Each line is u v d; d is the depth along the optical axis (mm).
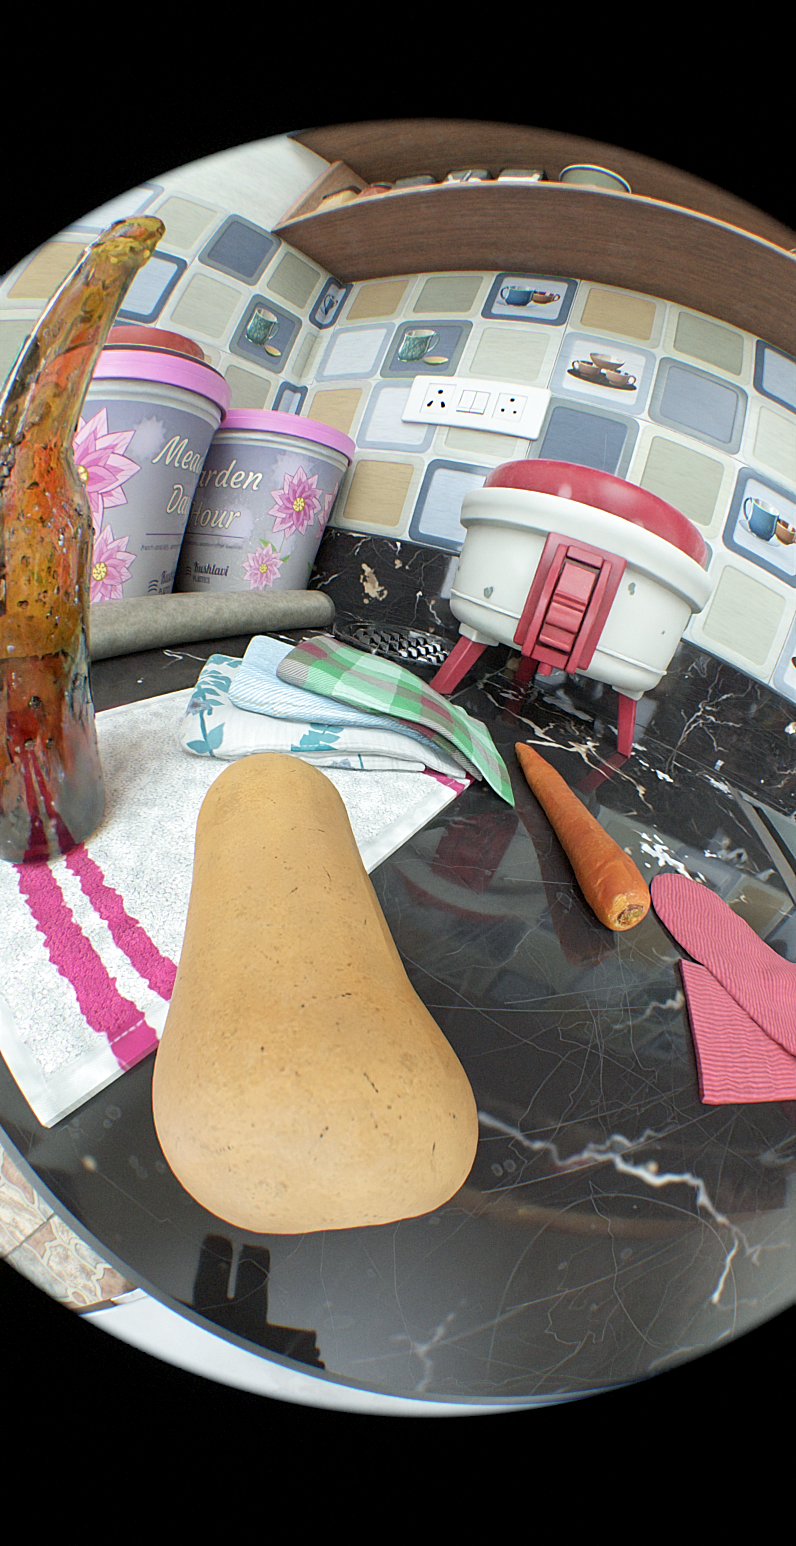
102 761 149
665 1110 81
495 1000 115
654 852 225
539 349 366
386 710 200
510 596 297
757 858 260
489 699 405
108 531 237
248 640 375
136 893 103
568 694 548
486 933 141
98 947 82
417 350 427
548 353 365
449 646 529
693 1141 69
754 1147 60
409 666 403
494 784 225
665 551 233
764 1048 98
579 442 421
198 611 309
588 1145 72
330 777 196
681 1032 110
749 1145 61
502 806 225
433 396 454
